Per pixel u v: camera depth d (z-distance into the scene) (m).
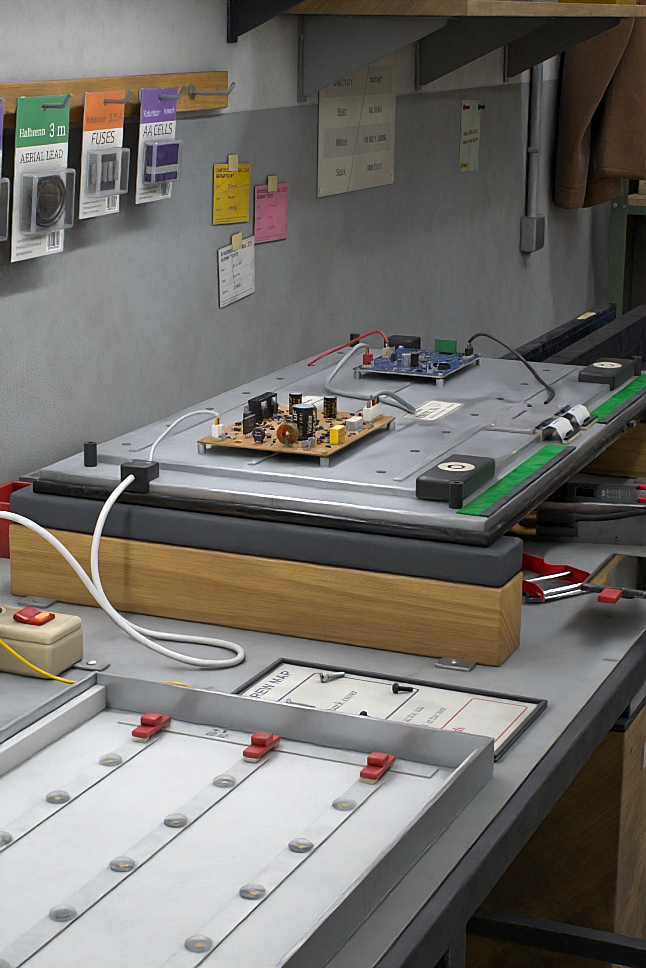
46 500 1.694
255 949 1.079
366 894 1.117
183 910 1.125
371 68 2.764
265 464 1.697
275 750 1.368
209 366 2.370
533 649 1.604
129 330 2.165
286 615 1.624
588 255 4.039
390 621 1.586
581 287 4.013
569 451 1.789
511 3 2.508
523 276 3.605
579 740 1.415
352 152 2.730
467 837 1.237
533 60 3.340
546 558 1.872
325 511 1.603
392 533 1.578
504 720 1.436
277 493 1.628
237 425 1.798
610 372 2.088
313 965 1.049
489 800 1.296
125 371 2.167
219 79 2.275
